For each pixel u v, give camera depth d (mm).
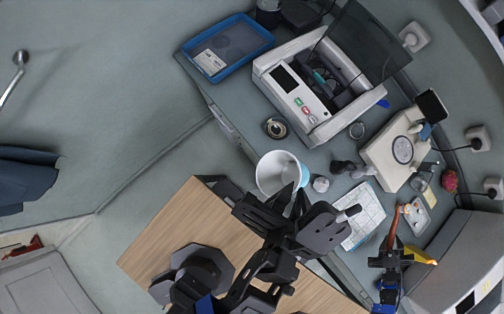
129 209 1512
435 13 306
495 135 338
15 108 307
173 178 1527
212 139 1544
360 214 598
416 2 333
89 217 1506
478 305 321
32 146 459
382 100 641
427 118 474
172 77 789
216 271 548
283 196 287
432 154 633
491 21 115
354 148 634
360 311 577
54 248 1460
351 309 578
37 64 284
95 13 304
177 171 1530
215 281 509
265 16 564
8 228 563
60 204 902
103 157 922
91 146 765
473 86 345
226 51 645
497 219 346
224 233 598
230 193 1372
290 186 326
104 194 1325
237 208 268
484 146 378
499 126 308
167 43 586
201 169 1531
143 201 1517
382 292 411
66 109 489
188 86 942
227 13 616
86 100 535
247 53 644
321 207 191
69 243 1488
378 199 624
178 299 408
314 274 590
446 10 265
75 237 1493
